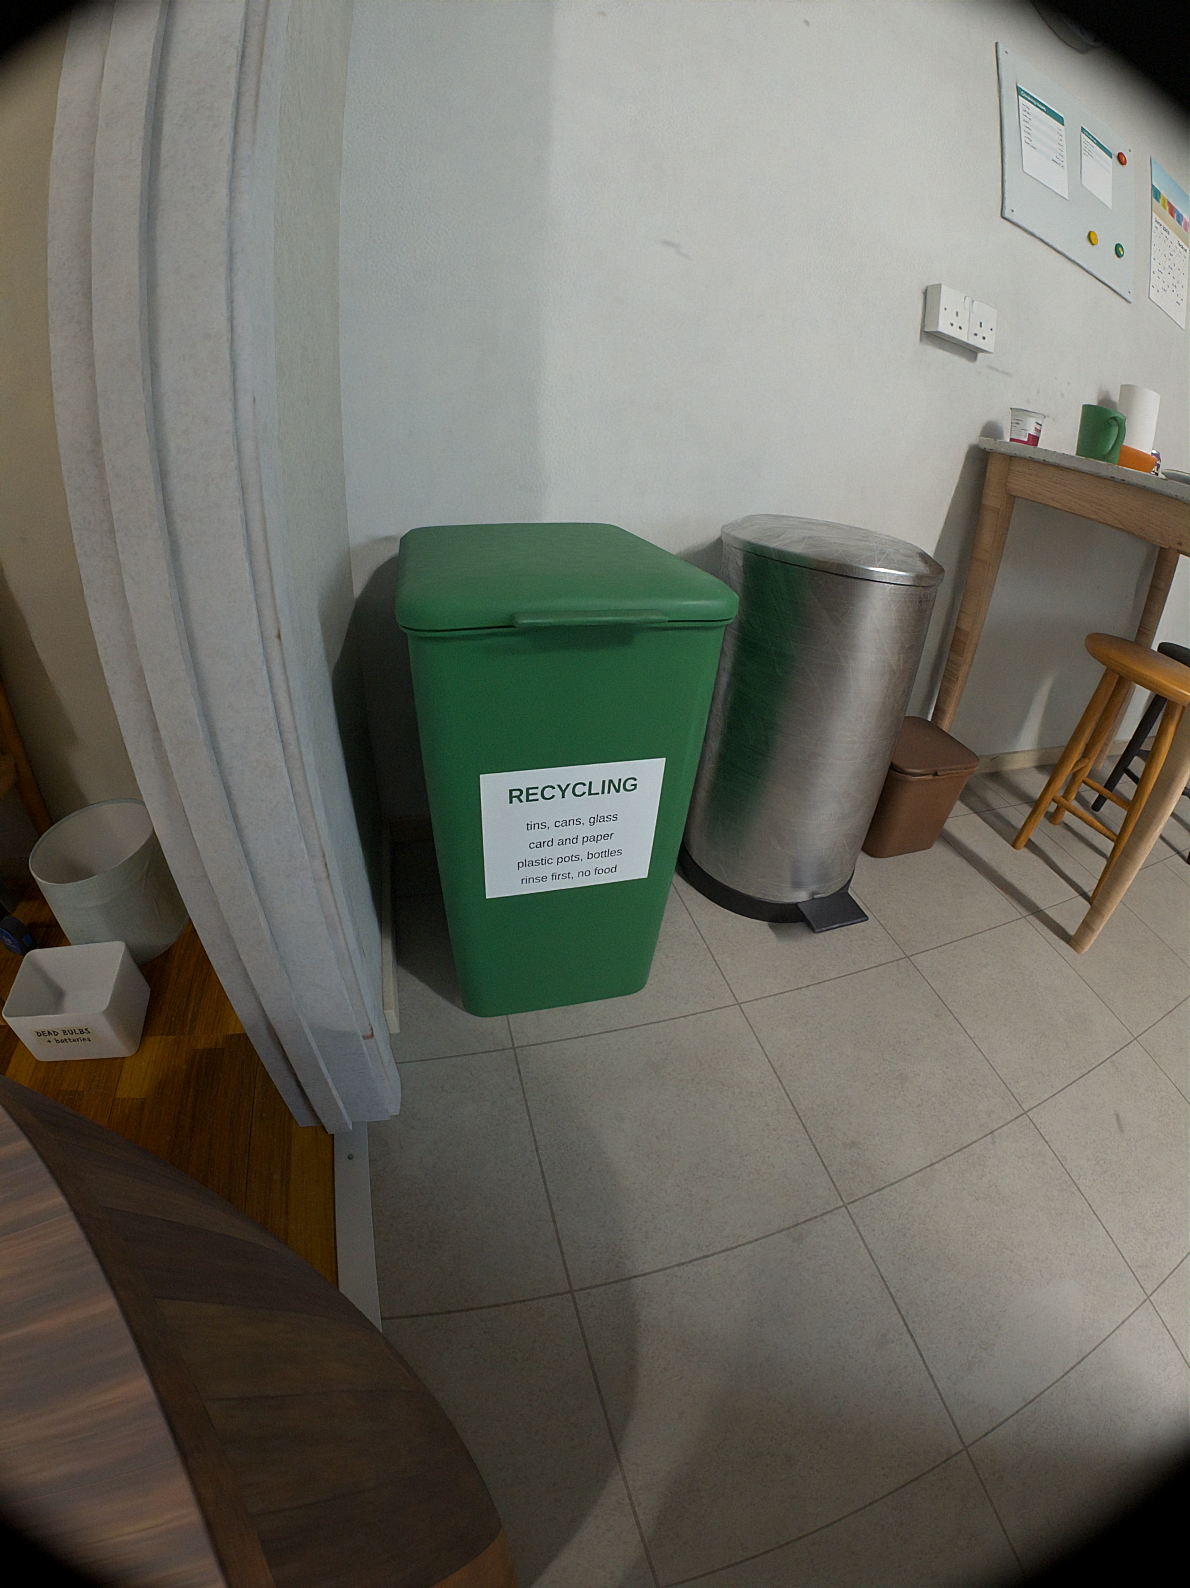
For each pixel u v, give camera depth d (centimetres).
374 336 63.6
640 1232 51.5
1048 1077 62.2
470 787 54.5
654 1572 23.1
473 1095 65.0
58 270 18.2
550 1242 50.6
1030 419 76.1
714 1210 53.3
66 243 17.5
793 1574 21.3
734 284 67.7
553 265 62.9
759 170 57.8
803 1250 48.7
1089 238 63.0
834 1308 43.0
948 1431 29.8
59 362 21.0
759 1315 43.4
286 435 37.2
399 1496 12.7
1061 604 111.3
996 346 76.9
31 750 79.1
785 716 74.0
